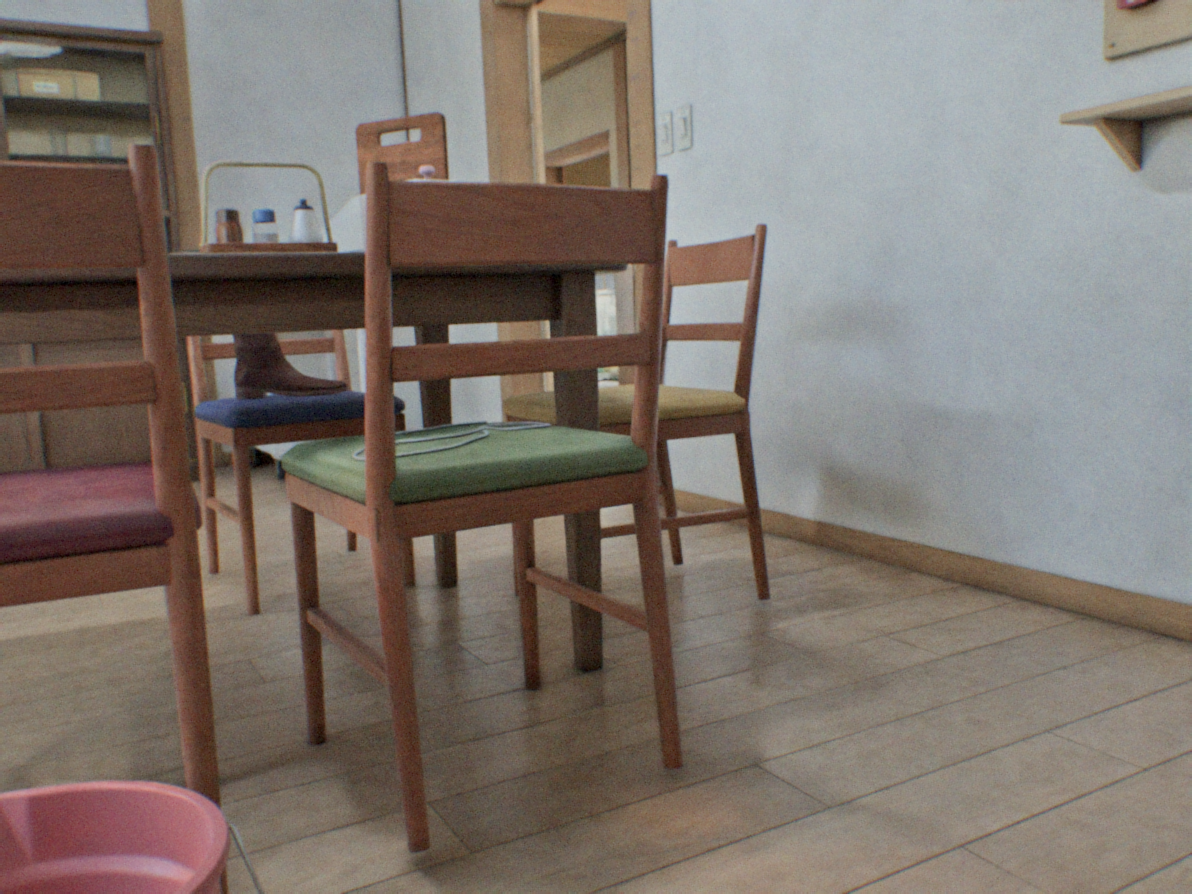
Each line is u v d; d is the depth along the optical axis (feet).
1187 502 6.063
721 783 4.538
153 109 14.259
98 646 6.961
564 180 26.471
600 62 23.357
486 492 4.150
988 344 7.204
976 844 3.938
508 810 4.373
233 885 3.874
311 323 5.114
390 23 16.748
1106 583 6.582
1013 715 5.141
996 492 7.270
